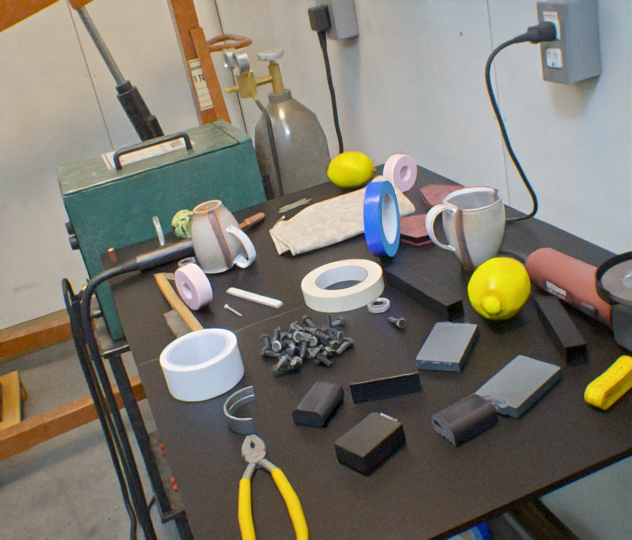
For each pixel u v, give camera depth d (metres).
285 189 1.863
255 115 2.978
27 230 3.032
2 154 2.916
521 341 0.956
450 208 1.108
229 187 1.751
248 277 1.296
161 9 2.944
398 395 0.907
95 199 1.660
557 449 0.770
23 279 3.086
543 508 1.698
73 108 2.949
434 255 1.225
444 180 1.519
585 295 0.938
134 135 3.056
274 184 1.871
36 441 2.353
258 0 2.472
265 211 1.571
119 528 2.114
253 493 0.804
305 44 2.187
